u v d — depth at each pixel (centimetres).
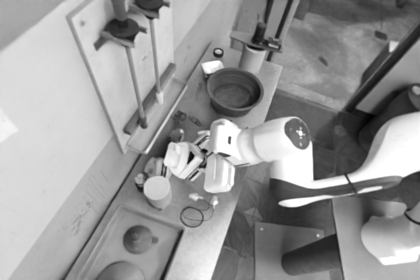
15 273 59.1
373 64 271.5
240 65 137.1
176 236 92.4
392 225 86.7
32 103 46.2
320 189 51.8
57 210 66.0
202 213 97.2
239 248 177.7
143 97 87.2
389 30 346.6
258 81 124.6
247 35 127.5
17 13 37.8
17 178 49.3
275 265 173.9
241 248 177.9
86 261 81.4
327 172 218.9
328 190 51.0
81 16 47.7
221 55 139.7
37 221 59.9
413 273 94.5
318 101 260.6
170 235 92.3
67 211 70.7
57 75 49.4
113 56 62.0
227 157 58.1
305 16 336.7
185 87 104.8
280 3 194.5
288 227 188.5
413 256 96.9
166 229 93.2
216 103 118.0
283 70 277.3
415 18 372.4
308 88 268.3
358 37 328.4
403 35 344.9
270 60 248.8
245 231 184.2
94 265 84.3
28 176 51.9
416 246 82.3
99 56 57.0
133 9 60.5
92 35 52.4
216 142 55.8
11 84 41.0
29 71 43.3
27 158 49.9
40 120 49.5
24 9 38.6
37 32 42.0
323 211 200.2
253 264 173.7
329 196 52.7
